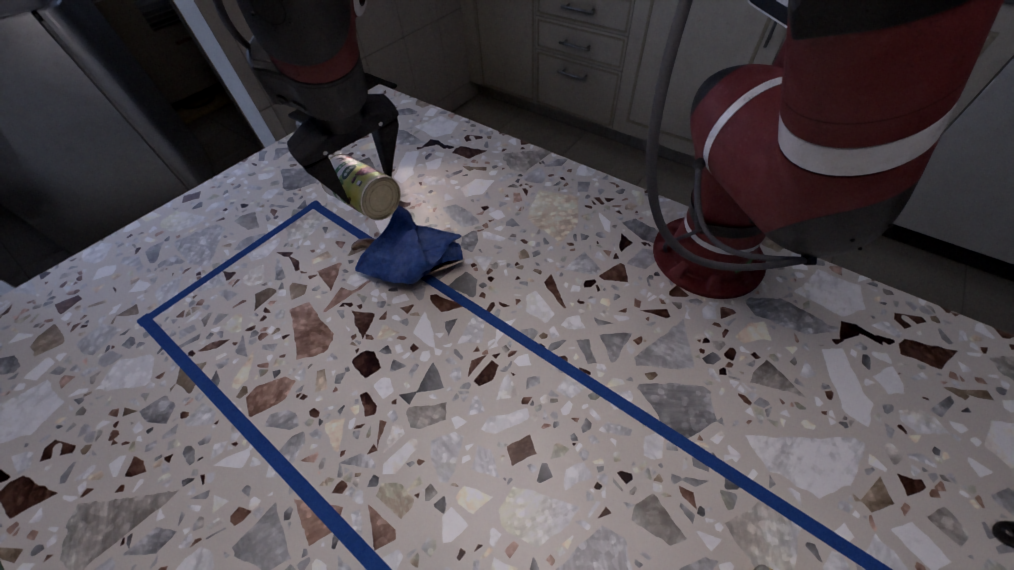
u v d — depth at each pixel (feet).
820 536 1.656
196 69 7.847
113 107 5.204
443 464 1.885
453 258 2.479
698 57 5.405
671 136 6.390
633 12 5.509
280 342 2.321
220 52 4.712
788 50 0.910
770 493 1.758
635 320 2.315
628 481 1.809
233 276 2.639
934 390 2.002
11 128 4.804
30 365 2.295
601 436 1.932
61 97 4.877
